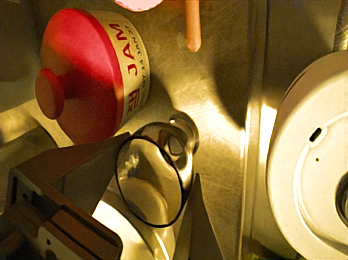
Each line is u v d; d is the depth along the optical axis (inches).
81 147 4.61
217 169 7.47
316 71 3.69
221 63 6.32
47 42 5.98
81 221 3.18
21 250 2.79
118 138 5.67
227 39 6.05
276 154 3.92
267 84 7.86
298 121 3.55
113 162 5.70
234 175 7.24
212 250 3.80
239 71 6.16
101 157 4.89
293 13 6.80
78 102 5.96
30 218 2.96
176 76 7.09
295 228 4.12
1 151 9.48
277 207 4.20
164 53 7.04
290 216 4.11
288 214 4.12
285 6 6.85
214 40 6.21
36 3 9.12
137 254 9.24
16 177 3.34
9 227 2.84
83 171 4.30
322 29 6.52
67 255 2.67
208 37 6.26
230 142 6.94
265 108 8.14
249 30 5.75
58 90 5.15
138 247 9.35
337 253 3.80
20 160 9.55
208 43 6.31
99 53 5.31
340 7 6.14
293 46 7.11
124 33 6.28
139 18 7.06
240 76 6.19
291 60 7.27
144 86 7.06
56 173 3.63
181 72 6.97
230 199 7.60
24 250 2.85
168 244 6.80
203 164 7.67
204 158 7.57
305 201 4.01
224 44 6.12
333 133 3.42
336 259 3.84
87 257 2.68
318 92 3.26
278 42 7.29
